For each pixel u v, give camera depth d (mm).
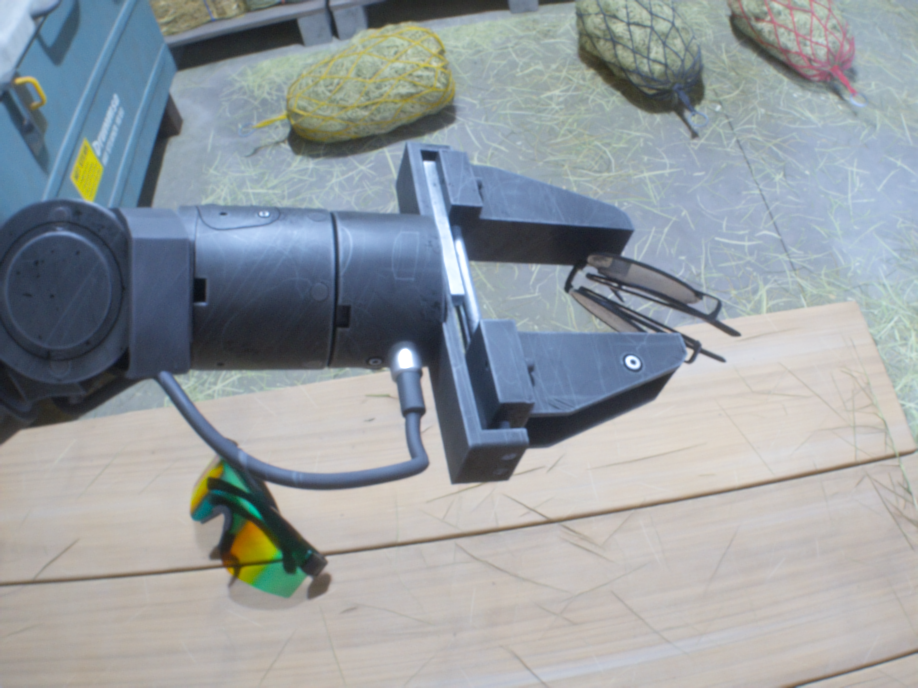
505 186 320
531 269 1742
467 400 246
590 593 499
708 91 2072
